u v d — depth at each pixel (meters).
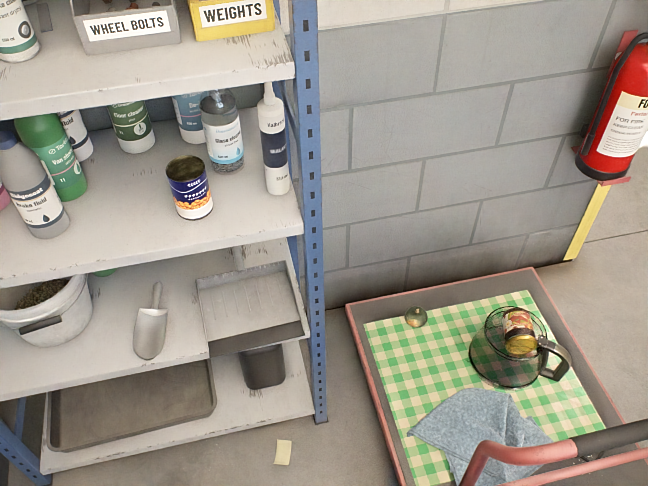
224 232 1.184
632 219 2.482
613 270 2.306
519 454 0.860
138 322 1.487
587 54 1.586
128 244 1.166
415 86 1.532
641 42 1.530
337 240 1.920
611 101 1.573
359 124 1.583
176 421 1.756
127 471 1.819
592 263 2.331
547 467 1.612
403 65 1.476
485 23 1.440
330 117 1.545
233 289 1.582
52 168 1.174
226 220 1.205
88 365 1.442
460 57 1.497
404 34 1.411
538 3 1.434
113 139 1.381
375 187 1.776
